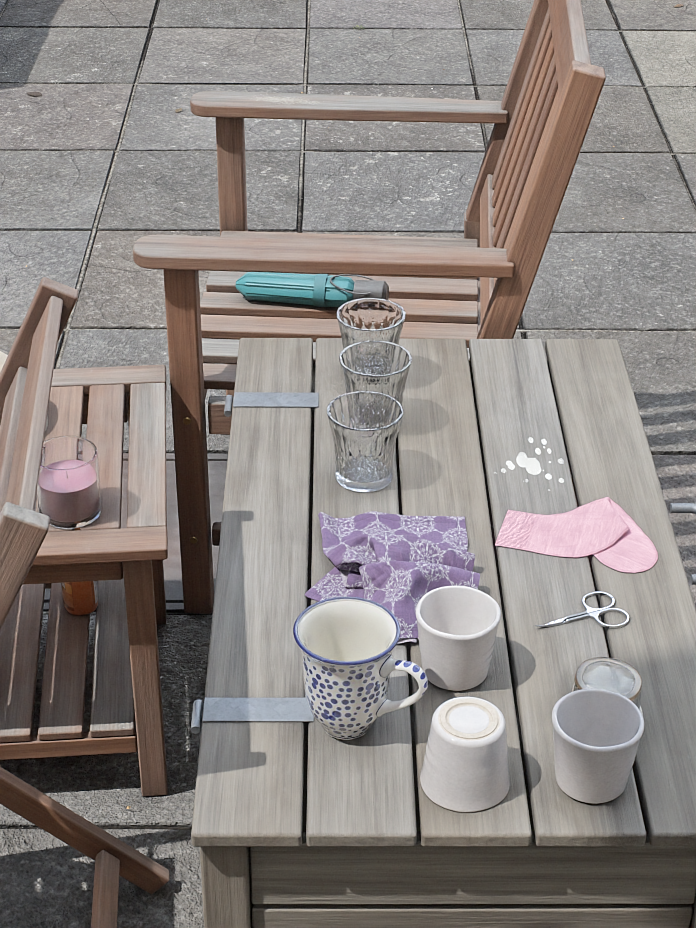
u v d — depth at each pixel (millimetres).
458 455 2075
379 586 1813
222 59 4806
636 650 1764
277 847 1570
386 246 2340
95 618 2476
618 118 4452
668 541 1927
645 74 4735
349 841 1544
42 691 2337
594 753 1525
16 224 3876
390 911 1620
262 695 1699
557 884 1601
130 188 4050
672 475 3022
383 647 1630
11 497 1462
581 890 1606
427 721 1669
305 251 2325
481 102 2798
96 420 2327
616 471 2048
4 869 2220
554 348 2303
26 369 1761
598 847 1574
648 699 1699
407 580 1787
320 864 1583
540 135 2416
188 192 4033
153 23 5076
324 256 2312
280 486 2015
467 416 2152
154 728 2265
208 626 2651
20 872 2216
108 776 2368
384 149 4263
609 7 5242
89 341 3417
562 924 1632
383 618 1623
